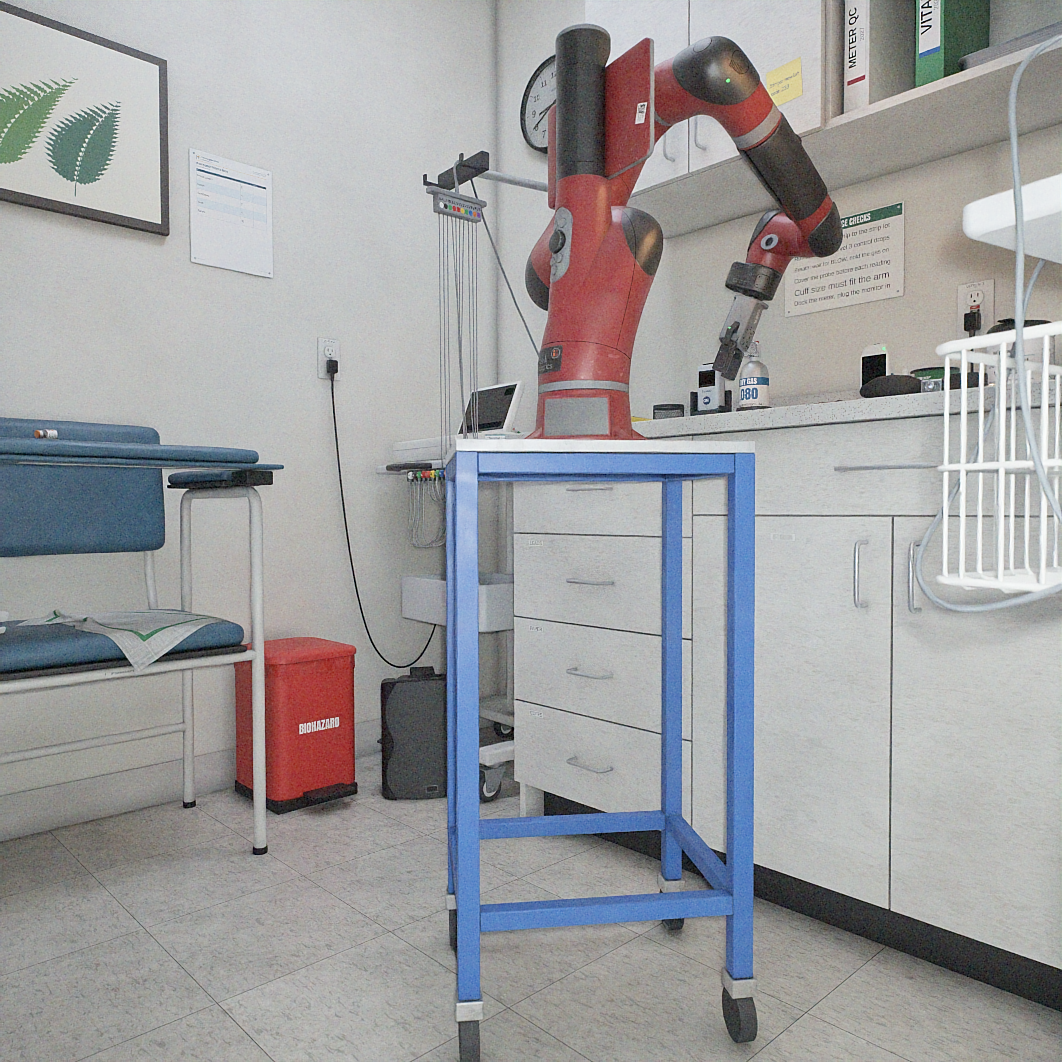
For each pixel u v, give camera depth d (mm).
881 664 1311
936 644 1250
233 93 2185
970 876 1222
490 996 1254
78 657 1521
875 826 1323
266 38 2244
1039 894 1157
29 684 1472
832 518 1365
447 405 2684
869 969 1325
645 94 1149
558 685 1831
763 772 1467
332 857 1758
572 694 1801
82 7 1936
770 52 1698
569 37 1207
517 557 1919
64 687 1935
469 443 1067
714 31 1793
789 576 1423
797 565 1412
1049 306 1637
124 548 1931
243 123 2205
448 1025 1184
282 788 2011
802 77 1648
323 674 2075
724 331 1753
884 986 1277
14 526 1772
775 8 1688
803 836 1414
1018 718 1172
